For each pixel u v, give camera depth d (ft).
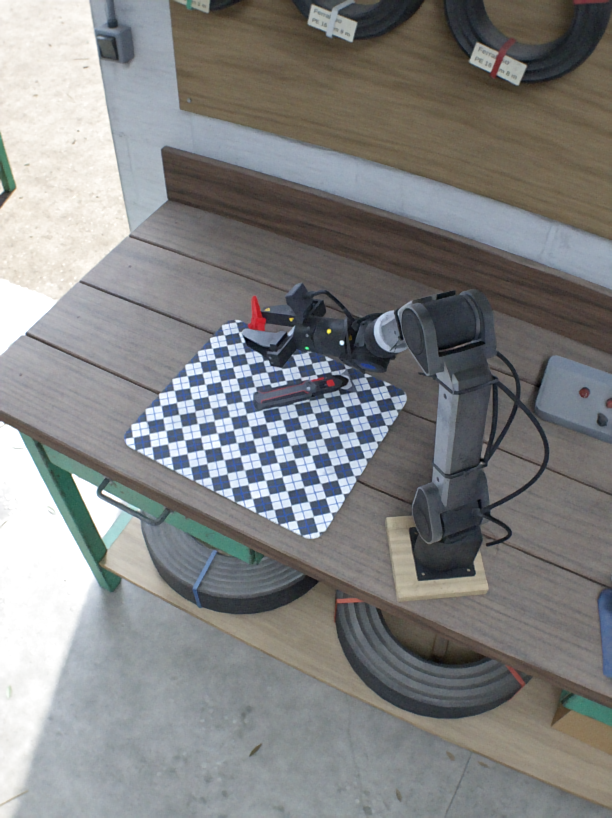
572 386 4.268
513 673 4.985
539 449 3.973
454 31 3.238
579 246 4.162
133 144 5.247
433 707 4.935
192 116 4.798
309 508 3.670
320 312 3.787
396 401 4.135
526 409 2.690
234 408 4.060
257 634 5.545
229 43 4.136
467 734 5.089
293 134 4.452
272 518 3.625
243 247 4.983
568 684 3.188
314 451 3.895
